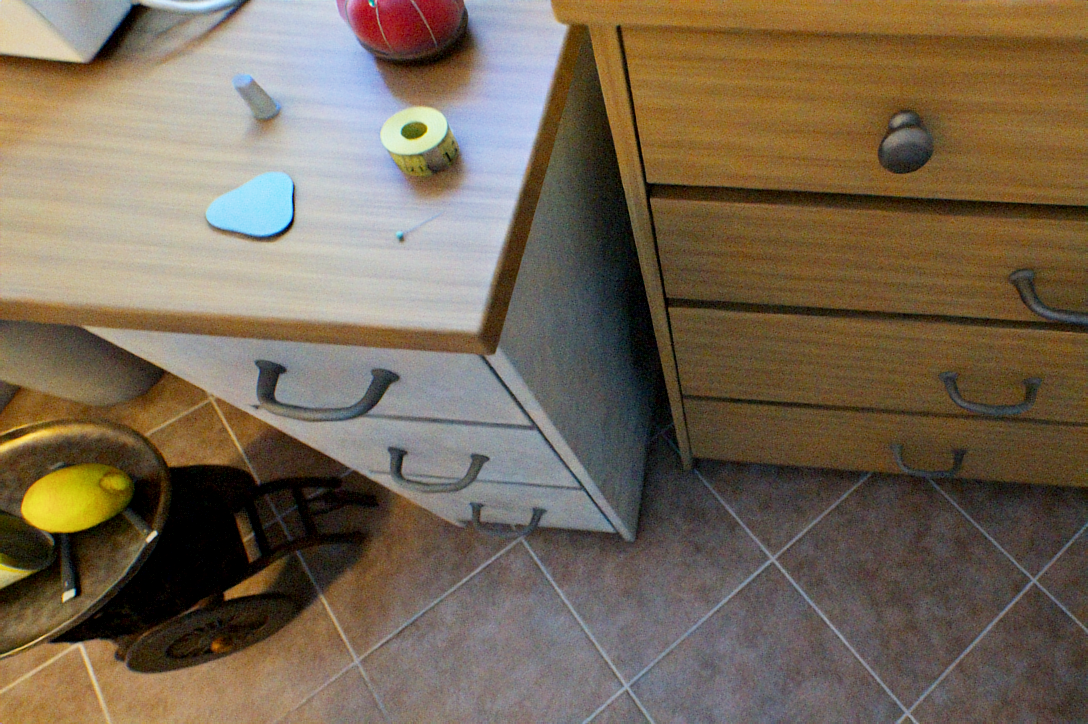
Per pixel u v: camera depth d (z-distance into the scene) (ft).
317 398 1.767
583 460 2.185
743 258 1.705
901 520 3.428
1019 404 2.161
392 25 1.353
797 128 1.287
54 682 3.163
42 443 2.568
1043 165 1.320
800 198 1.515
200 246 1.240
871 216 1.508
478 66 1.462
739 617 3.223
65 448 2.560
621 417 2.792
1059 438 2.661
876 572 3.309
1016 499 3.467
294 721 3.054
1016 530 3.392
